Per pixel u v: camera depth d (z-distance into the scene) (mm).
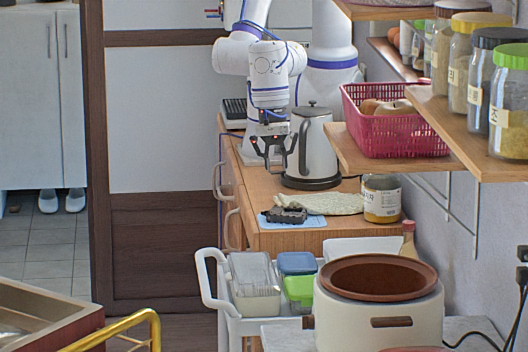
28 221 6132
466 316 2936
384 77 4030
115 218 4992
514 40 2332
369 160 2938
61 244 5844
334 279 2768
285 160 3664
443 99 2671
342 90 3124
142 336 4921
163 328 4989
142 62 4836
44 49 5945
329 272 2754
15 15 5889
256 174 4097
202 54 4852
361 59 4401
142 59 4833
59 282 5425
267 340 2817
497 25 2476
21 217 6185
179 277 5086
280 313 3310
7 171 6084
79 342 2729
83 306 3044
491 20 2493
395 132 3012
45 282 5425
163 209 5002
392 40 4100
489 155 2298
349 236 3634
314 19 4059
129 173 4948
